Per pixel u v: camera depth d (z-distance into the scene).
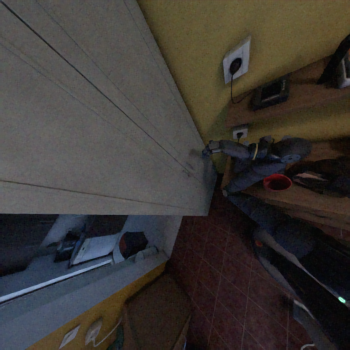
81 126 0.225
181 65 0.399
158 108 0.395
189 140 0.631
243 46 0.278
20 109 0.164
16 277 1.482
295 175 0.456
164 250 1.564
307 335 0.630
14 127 0.162
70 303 0.662
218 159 1.047
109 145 0.275
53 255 1.975
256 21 0.258
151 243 1.801
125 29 0.268
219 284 0.993
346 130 0.414
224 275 0.996
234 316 0.849
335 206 0.388
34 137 0.178
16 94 0.160
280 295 0.749
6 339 0.473
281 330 0.691
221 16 0.268
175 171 0.552
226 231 1.138
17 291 1.352
